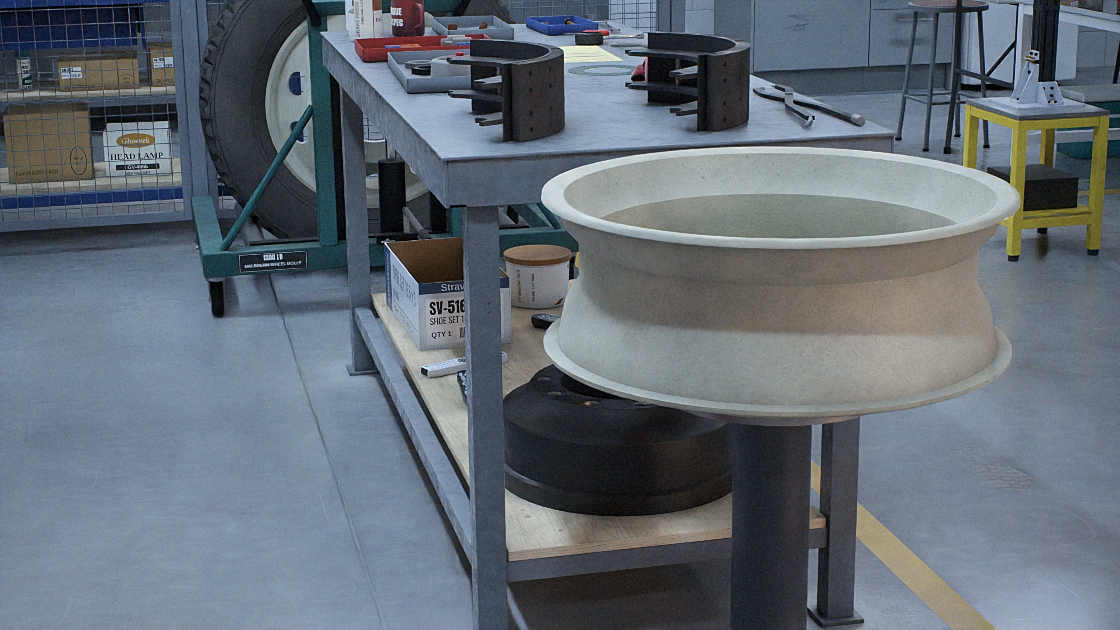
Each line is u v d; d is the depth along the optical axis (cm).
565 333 247.4
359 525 361.8
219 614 321.8
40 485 386.2
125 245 606.5
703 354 226.4
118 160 617.8
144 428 421.8
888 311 226.6
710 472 317.2
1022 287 536.9
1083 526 356.2
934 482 380.8
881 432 412.2
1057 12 565.7
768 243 216.8
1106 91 731.4
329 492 379.9
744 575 259.7
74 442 412.9
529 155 278.1
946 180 261.3
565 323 248.3
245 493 379.9
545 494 315.8
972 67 912.0
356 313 452.7
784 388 223.9
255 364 470.7
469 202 278.1
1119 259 569.0
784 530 256.0
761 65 892.1
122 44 602.0
